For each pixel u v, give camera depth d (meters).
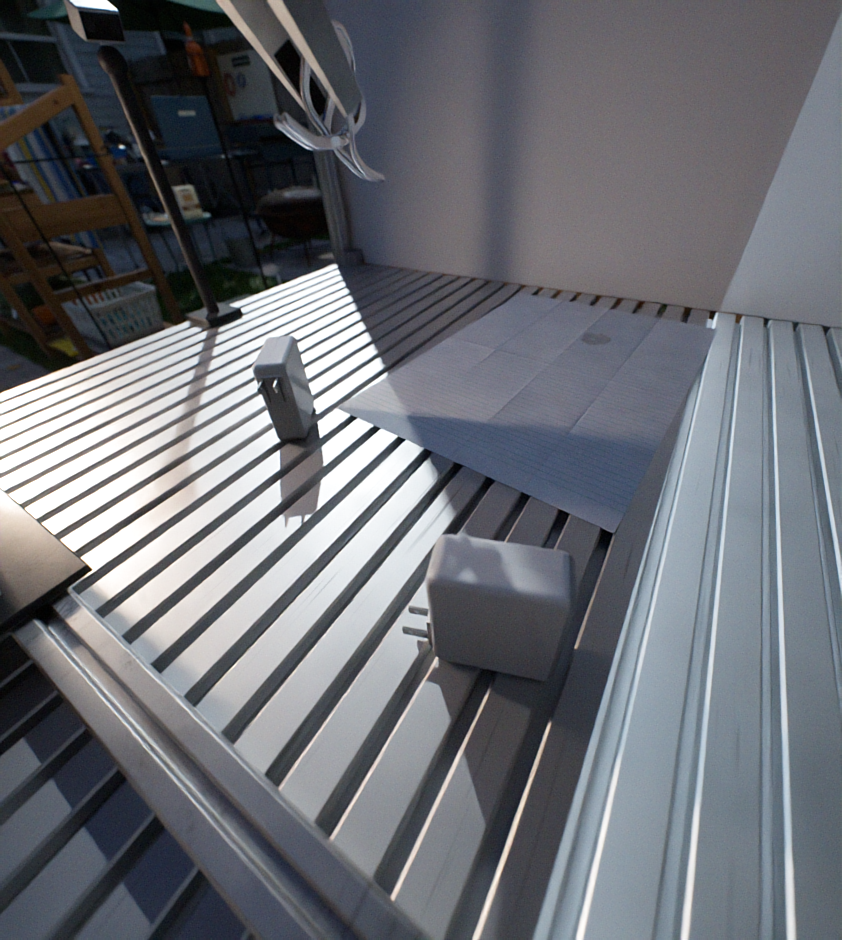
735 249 0.534
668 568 0.264
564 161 0.578
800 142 0.453
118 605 0.269
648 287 0.612
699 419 0.386
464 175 0.659
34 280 1.761
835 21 0.398
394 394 0.445
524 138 0.587
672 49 0.464
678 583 0.255
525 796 0.179
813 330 0.522
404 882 0.160
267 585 0.267
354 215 0.810
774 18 0.416
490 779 0.184
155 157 0.510
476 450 0.364
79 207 1.818
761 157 0.475
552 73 0.530
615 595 0.251
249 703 0.214
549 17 0.502
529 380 0.455
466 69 0.577
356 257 0.839
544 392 0.435
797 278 0.518
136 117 0.483
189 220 2.922
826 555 0.280
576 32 0.497
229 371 0.505
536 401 0.422
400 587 0.261
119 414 0.438
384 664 0.225
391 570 0.272
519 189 0.628
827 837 0.165
